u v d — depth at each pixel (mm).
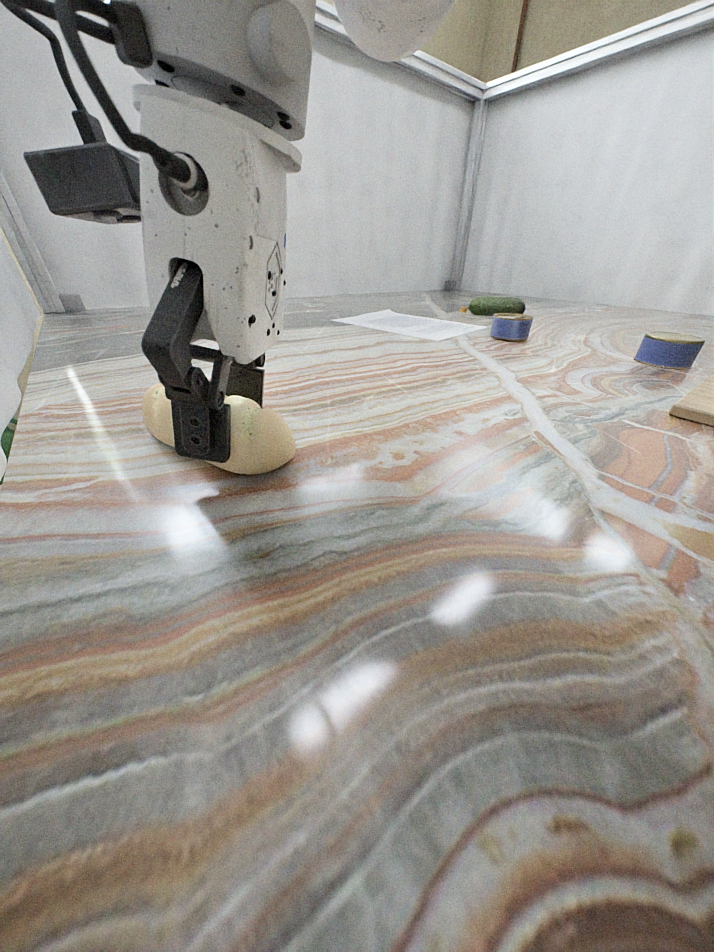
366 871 81
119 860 82
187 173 128
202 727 105
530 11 1731
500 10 1829
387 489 213
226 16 119
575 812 90
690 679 120
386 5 159
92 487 209
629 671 122
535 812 90
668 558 169
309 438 270
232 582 151
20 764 96
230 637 129
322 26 839
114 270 826
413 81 1067
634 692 116
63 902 76
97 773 95
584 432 290
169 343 136
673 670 122
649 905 77
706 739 105
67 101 670
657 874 81
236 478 220
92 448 249
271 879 80
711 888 80
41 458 236
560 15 1647
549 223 1209
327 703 111
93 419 292
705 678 120
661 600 148
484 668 121
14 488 206
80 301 780
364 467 235
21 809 89
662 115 915
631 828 88
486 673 120
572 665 123
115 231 794
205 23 118
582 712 110
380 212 1198
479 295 1341
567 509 200
